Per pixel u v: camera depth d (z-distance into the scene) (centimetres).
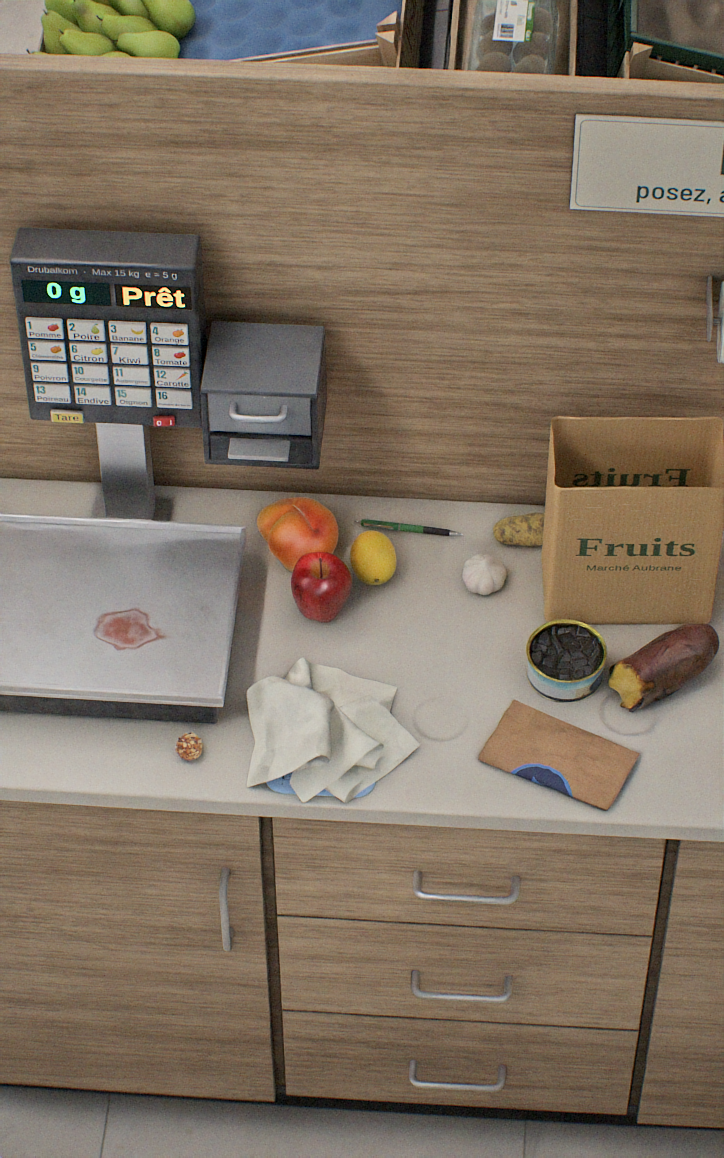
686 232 318.5
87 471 356.8
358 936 345.9
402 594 344.9
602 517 326.7
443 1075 370.1
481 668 336.9
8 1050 373.9
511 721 329.4
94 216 323.4
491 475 351.8
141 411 334.5
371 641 339.9
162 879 339.6
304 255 325.7
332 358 338.2
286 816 325.2
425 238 322.3
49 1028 368.6
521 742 327.4
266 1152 384.2
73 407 334.8
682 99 303.7
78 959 355.0
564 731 328.5
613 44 417.0
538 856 330.1
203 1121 387.5
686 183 312.2
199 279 320.9
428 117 308.5
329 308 331.9
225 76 306.2
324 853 332.9
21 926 350.1
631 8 409.1
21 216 324.1
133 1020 365.3
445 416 344.4
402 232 321.8
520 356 335.6
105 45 423.7
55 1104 389.3
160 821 330.4
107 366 328.2
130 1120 387.6
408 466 351.7
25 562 340.4
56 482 357.9
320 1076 372.6
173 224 323.4
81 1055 373.3
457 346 335.1
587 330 331.5
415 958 348.8
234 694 334.3
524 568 347.8
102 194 320.7
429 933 344.3
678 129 306.4
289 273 328.0
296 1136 385.9
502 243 322.0
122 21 424.6
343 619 342.2
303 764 322.0
